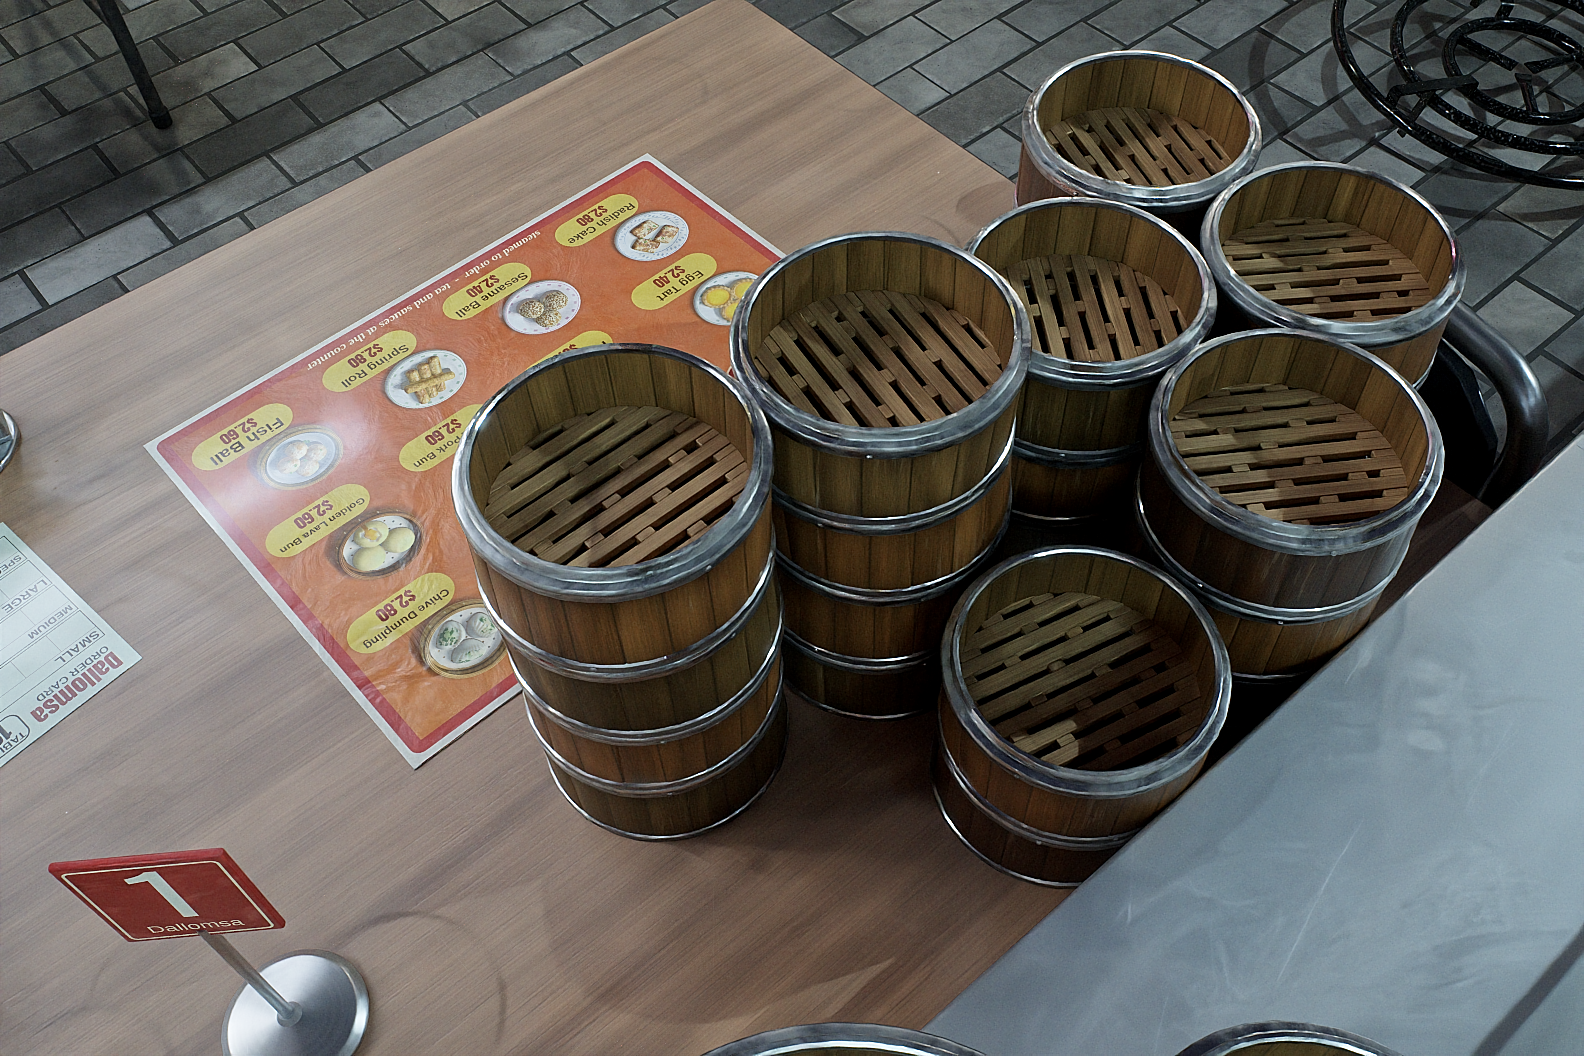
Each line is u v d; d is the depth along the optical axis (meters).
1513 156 2.191
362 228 1.006
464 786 0.742
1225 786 0.644
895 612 0.678
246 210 2.195
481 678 0.779
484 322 0.945
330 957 0.682
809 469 0.599
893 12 2.462
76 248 2.148
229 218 2.185
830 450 0.580
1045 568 0.685
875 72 2.361
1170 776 0.610
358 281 0.973
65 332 0.951
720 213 1.004
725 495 0.600
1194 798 0.640
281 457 0.879
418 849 0.721
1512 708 0.664
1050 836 0.651
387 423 0.893
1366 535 0.611
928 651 0.711
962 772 0.667
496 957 0.686
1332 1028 0.466
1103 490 0.742
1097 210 0.743
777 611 0.646
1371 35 2.388
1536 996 0.584
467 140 1.062
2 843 0.729
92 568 0.833
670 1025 0.665
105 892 0.532
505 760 0.750
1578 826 0.628
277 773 0.749
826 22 2.448
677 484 0.610
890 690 0.733
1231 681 0.637
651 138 1.058
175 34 2.479
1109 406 0.685
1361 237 0.769
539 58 2.405
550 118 1.076
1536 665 0.677
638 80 1.101
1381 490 0.667
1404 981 0.589
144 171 2.254
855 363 0.645
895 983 0.674
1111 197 0.747
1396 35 2.206
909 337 0.653
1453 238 0.713
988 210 1.001
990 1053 0.576
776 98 1.083
